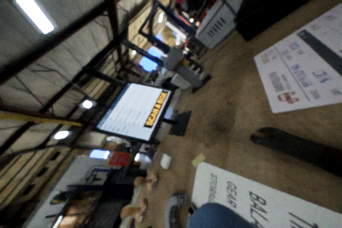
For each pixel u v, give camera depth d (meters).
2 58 2.204
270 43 0.184
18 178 3.810
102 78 3.577
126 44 4.277
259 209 0.097
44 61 2.928
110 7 3.857
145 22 4.839
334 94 0.091
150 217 0.239
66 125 5.215
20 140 3.454
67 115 4.976
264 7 0.178
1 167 3.275
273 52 0.168
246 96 0.172
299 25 0.153
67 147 5.266
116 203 2.374
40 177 4.602
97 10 3.763
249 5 0.186
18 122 3.105
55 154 5.134
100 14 3.766
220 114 0.206
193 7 5.366
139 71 7.681
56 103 4.022
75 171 2.646
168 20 11.339
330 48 0.109
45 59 2.940
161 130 3.277
